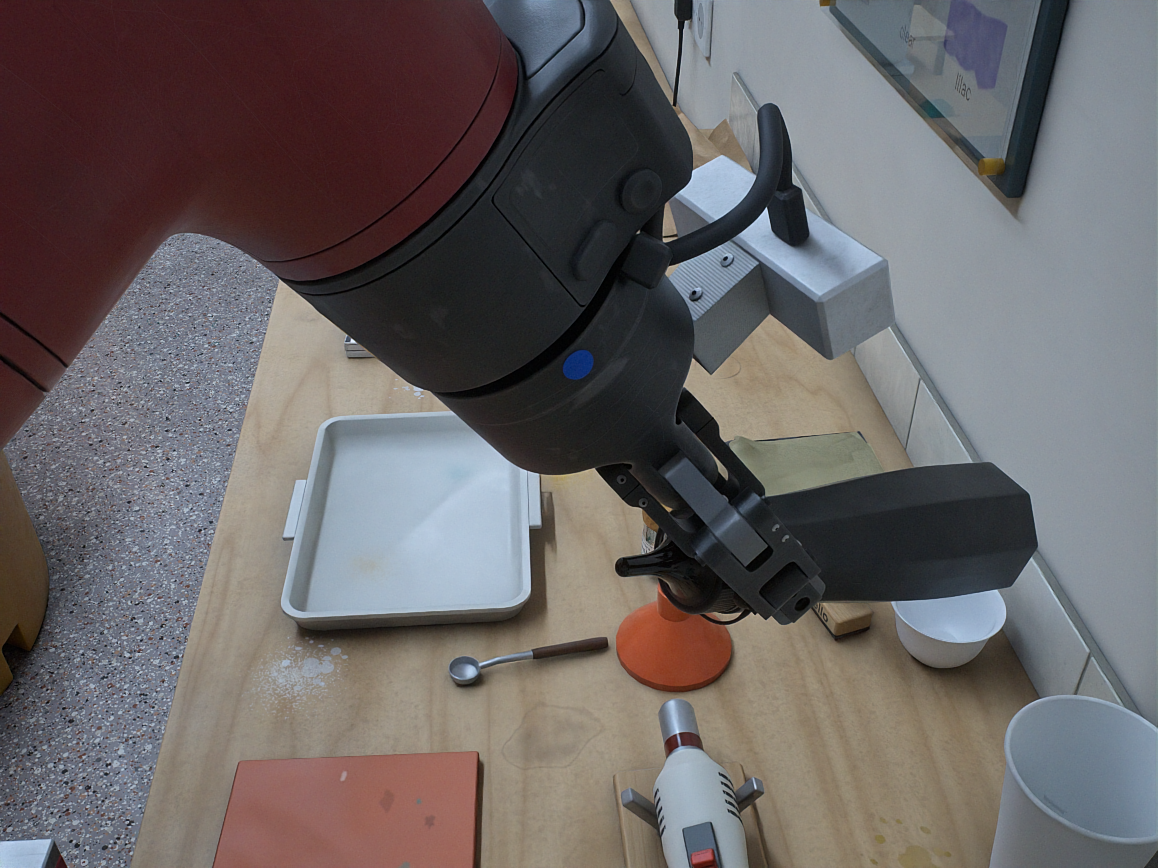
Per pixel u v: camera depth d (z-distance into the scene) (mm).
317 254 255
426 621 789
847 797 678
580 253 280
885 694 742
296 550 828
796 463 930
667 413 324
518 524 868
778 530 327
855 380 1044
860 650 774
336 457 951
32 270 192
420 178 245
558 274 279
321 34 219
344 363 1079
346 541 866
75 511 2304
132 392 2656
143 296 3031
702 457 334
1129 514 630
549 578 835
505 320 277
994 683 748
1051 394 710
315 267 259
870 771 693
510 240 266
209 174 221
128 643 2005
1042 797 636
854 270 319
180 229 235
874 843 653
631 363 308
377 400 1028
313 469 907
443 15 240
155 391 2658
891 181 965
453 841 648
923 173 894
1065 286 684
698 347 350
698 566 415
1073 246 671
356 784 681
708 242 294
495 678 758
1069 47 661
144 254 221
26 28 183
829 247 330
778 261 332
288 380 1056
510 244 266
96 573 2153
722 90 1614
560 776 693
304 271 262
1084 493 677
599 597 819
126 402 2622
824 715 729
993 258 779
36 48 184
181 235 3328
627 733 719
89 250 201
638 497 358
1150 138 587
